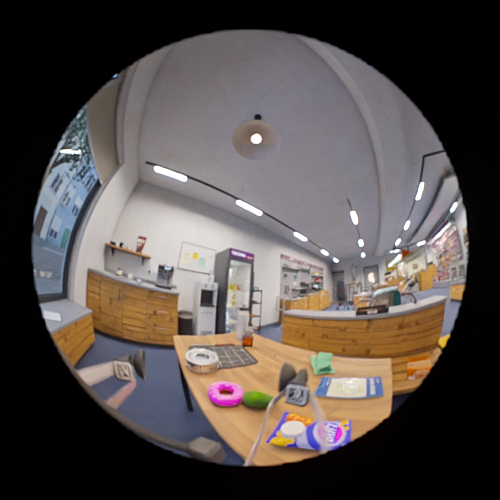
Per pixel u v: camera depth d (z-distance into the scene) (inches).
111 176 29.90
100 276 29.81
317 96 19.37
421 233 62.88
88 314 14.06
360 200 75.37
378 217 87.36
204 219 101.63
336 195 78.89
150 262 67.78
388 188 42.31
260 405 5.17
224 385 8.15
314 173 64.98
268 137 26.59
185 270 83.28
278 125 39.52
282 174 70.86
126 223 58.90
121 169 35.14
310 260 211.15
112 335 25.56
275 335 90.62
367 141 29.37
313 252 222.52
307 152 51.68
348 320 26.61
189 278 83.82
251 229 133.79
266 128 23.33
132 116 15.32
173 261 78.91
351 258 251.20
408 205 50.12
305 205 98.41
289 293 150.51
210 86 18.88
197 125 38.55
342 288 94.59
